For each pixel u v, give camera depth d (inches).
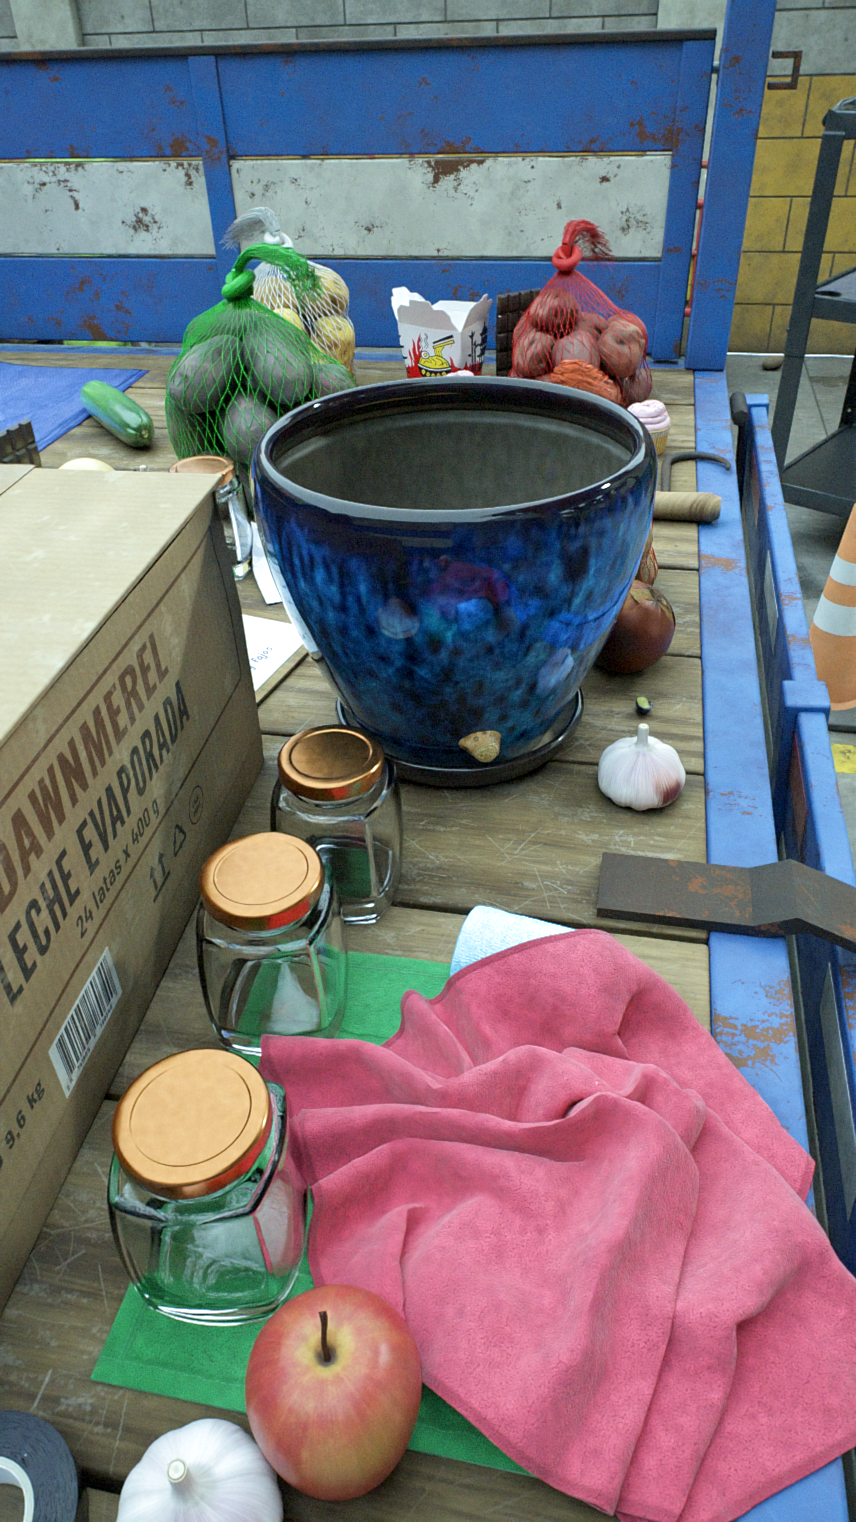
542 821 27.10
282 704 32.01
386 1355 14.39
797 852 31.86
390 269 58.85
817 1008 27.09
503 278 57.93
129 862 20.95
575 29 151.88
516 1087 19.15
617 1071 19.57
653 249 55.55
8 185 60.28
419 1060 20.92
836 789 29.81
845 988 24.03
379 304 60.13
